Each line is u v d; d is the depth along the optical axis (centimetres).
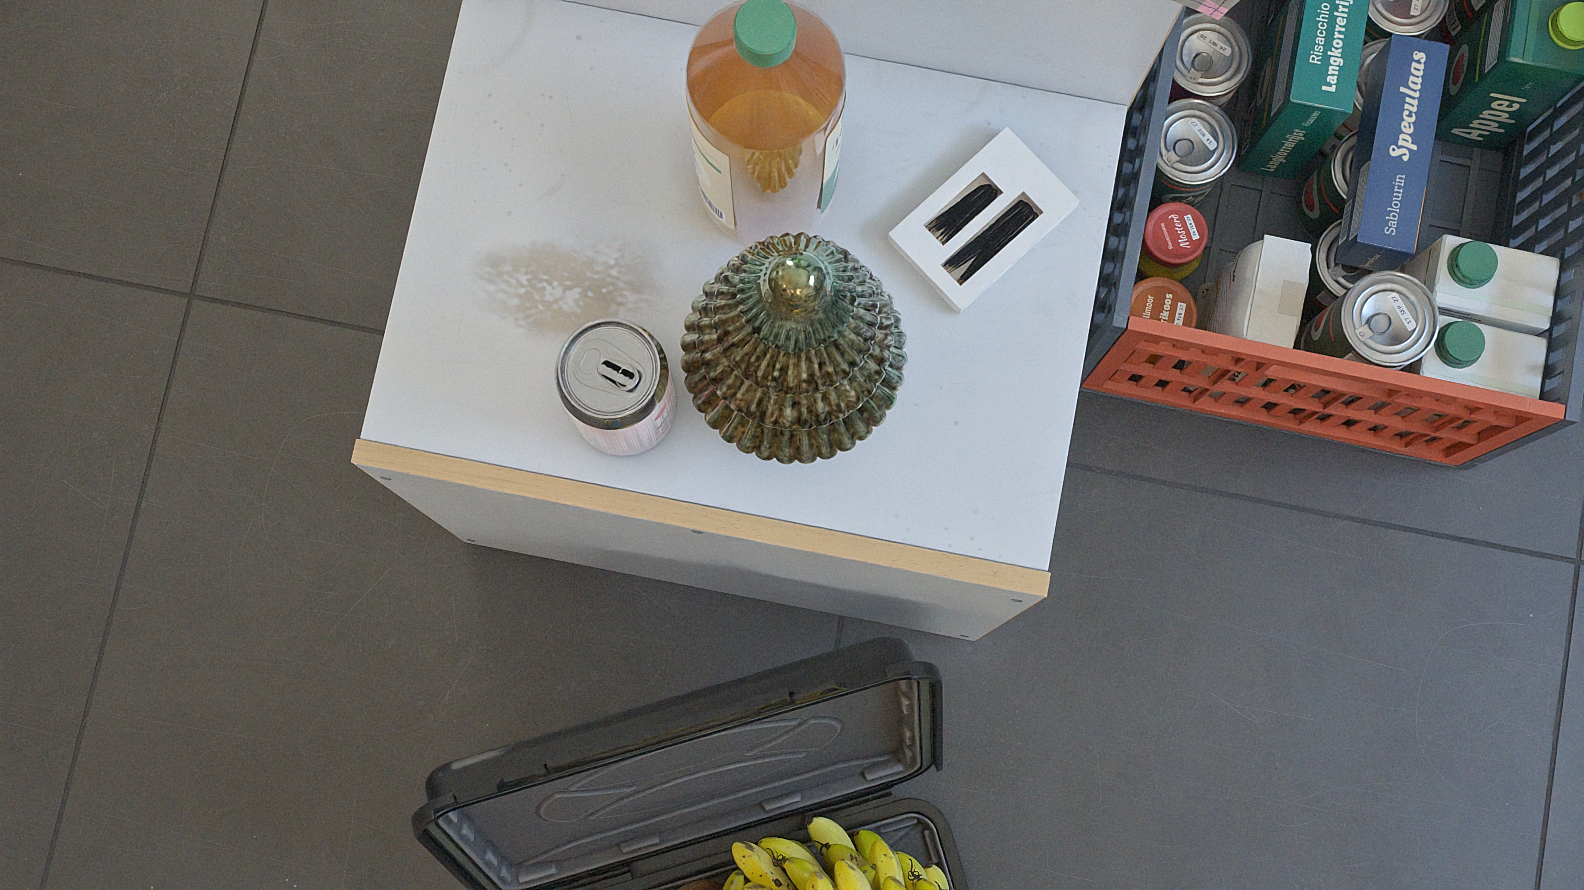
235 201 165.7
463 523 144.2
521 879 151.5
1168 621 160.2
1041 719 158.8
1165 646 159.8
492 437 119.0
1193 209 155.7
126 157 166.3
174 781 157.6
